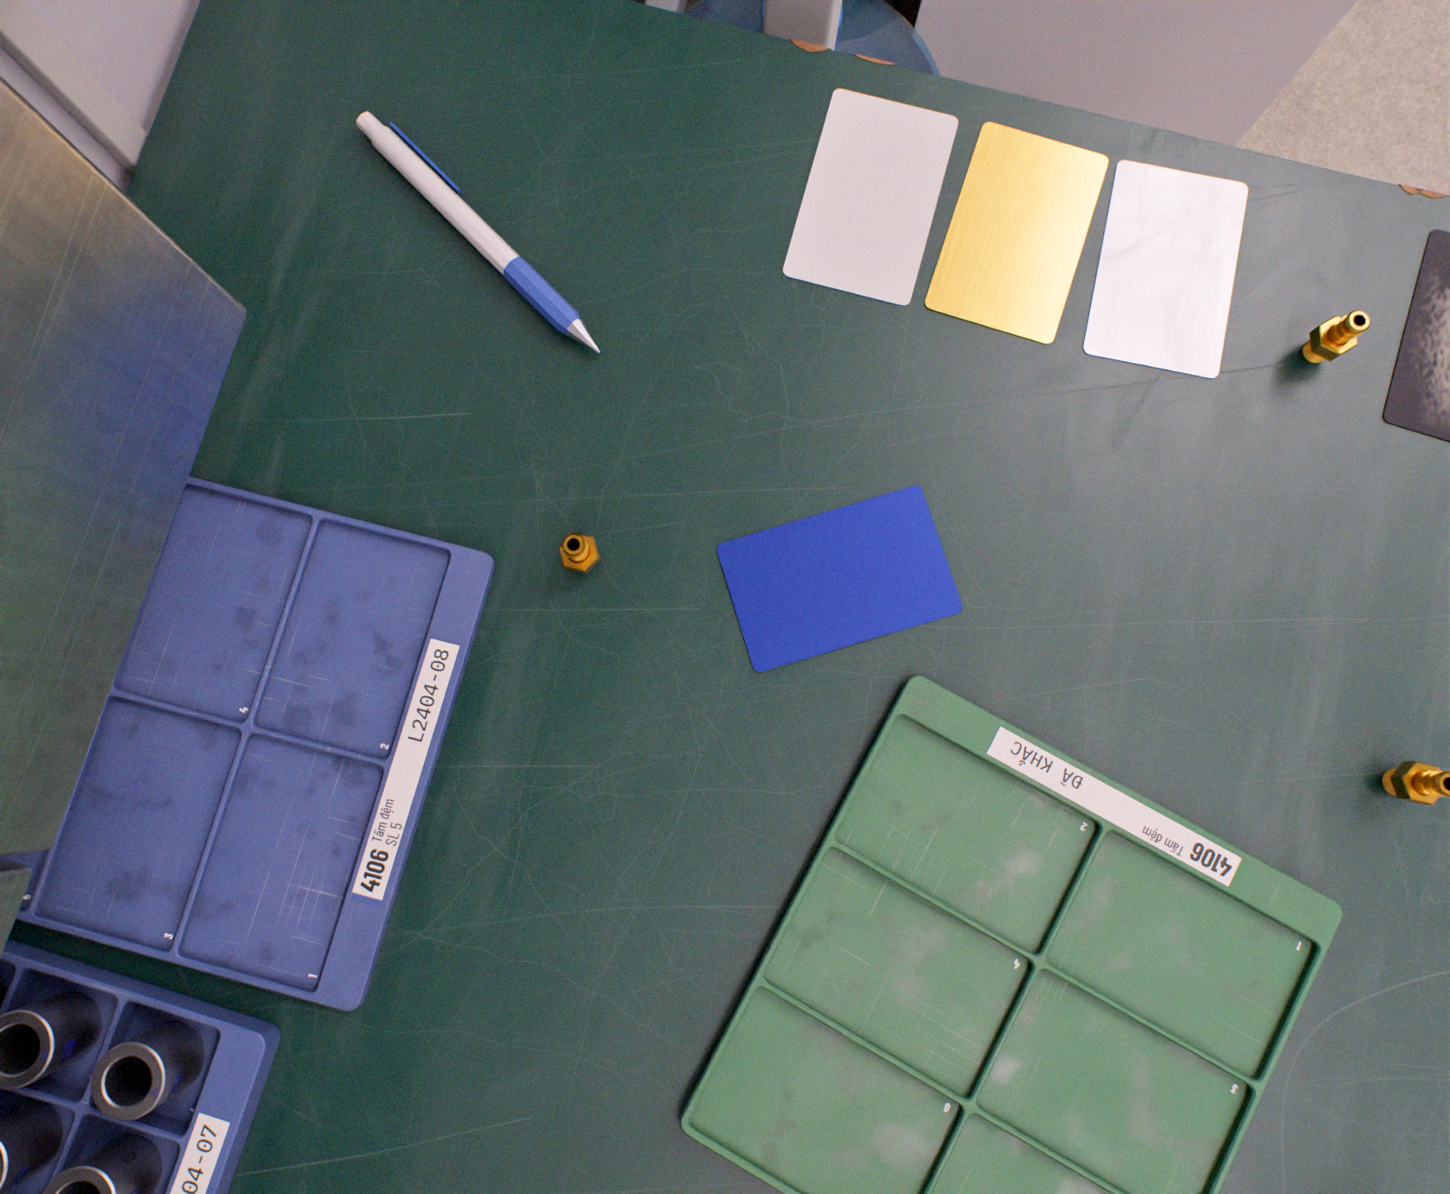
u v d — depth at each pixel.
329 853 0.416
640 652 0.429
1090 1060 0.400
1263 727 0.422
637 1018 0.407
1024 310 0.450
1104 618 0.429
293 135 0.467
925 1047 0.401
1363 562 0.432
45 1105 0.401
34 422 0.168
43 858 0.417
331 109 0.469
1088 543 0.434
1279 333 0.448
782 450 0.442
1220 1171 0.390
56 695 0.191
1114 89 1.072
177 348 0.199
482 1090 0.404
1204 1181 0.393
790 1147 0.397
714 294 0.454
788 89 0.468
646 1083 0.404
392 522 0.439
